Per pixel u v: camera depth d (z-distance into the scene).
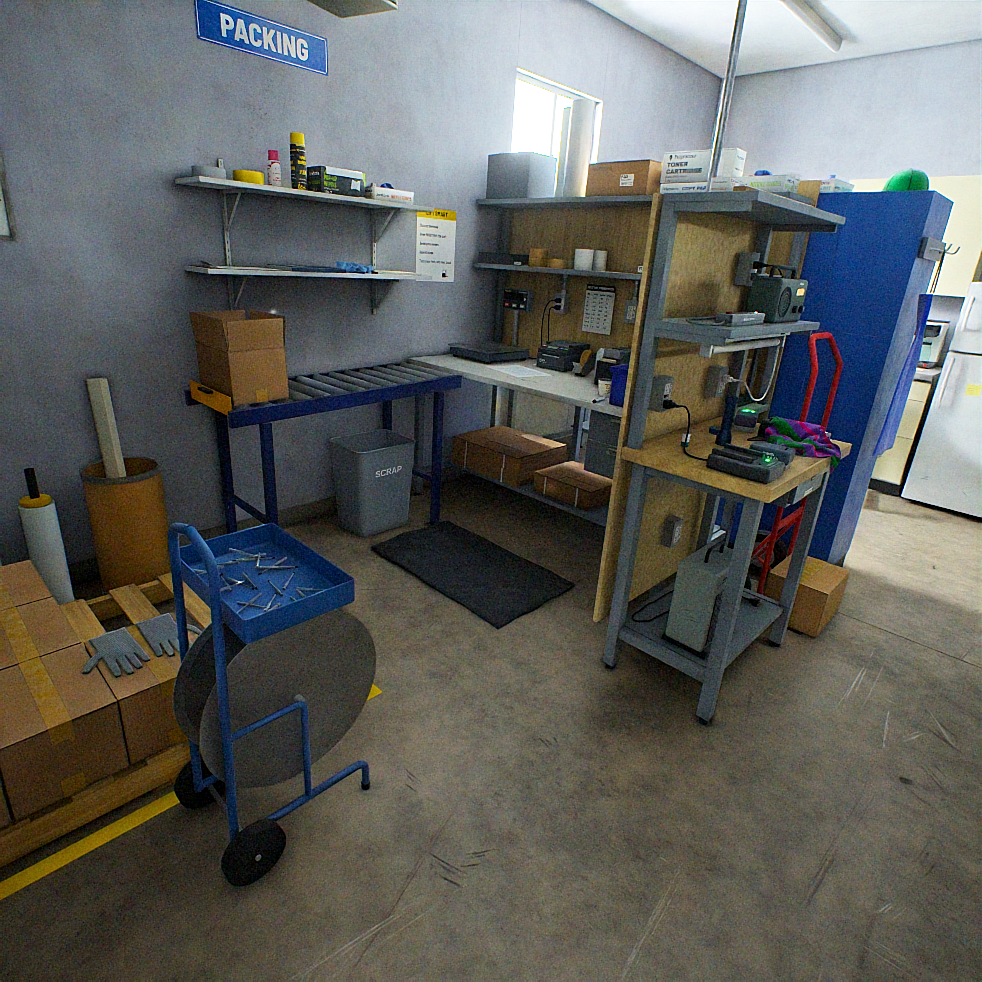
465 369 3.367
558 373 3.429
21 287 2.256
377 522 3.314
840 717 2.164
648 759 1.924
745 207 1.621
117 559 2.506
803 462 1.991
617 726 2.054
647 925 1.437
